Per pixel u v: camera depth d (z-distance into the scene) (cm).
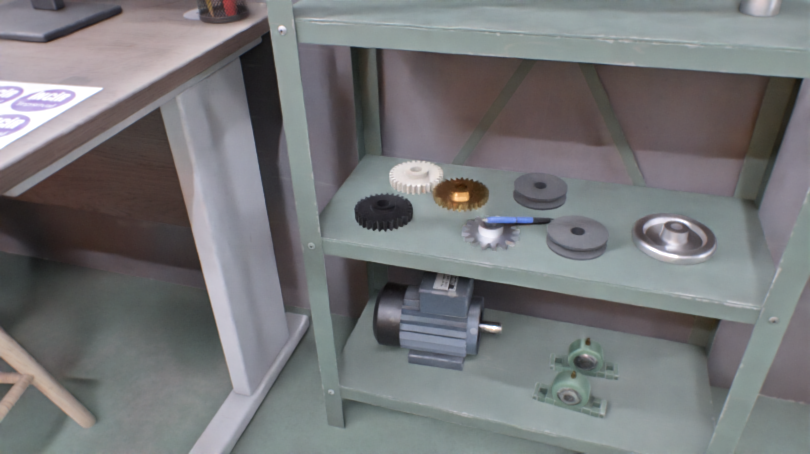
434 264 93.7
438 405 111.9
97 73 80.8
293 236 141.2
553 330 127.2
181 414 126.8
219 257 105.9
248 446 119.9
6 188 59.9
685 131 102.4
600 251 91.5
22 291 161.8
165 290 160.6
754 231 95.7
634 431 106.1
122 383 134.2
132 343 144.5
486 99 109.6
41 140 64.0
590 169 111.0
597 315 128.1
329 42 79.0
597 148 108.5
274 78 120.1
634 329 127.2
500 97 107.3
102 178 123.2
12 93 75.3
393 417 124.7
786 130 93.0
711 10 76.2
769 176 97.6
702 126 101.2
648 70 98.9
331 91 117.9
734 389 89.3
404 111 115.7
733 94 97.2
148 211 124.5
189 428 123.8
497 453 117.1
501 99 107.4
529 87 106.2
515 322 129.5
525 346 123.6
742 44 65.3
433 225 99.4
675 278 86.6
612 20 73.7
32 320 152.2
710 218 99.0
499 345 124.1
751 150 99.4
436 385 115.8
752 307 81.8
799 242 74.7
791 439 117.9
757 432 119.5
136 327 149.0
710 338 119.6
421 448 118.4
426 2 83.1
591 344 114.6
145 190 121.5
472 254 92.6
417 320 114.4
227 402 124.0
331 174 128.5
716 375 127.5
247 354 120.6
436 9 80.0
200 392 131.5
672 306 85.3
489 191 107.9
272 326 129.5
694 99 99.3
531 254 92.2
